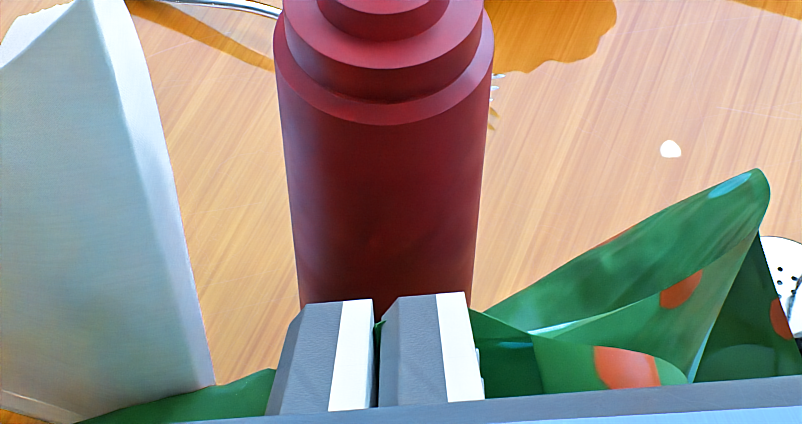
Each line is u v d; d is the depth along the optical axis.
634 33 0.542
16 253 0.336
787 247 0.379
